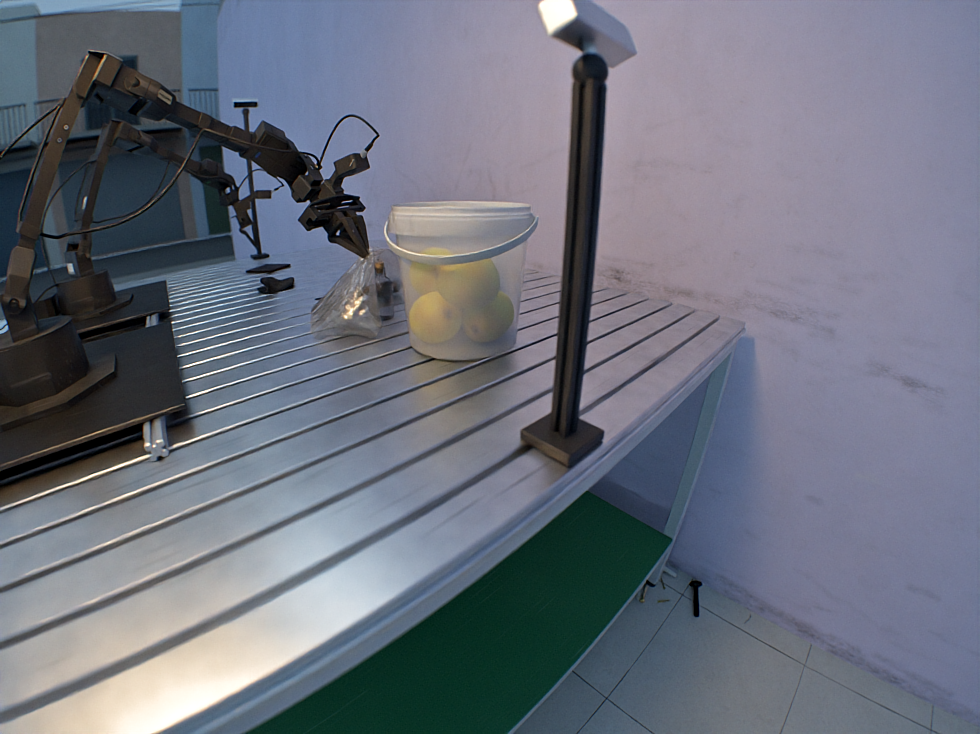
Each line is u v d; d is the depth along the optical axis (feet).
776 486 2.744
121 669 0.484
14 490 0.772
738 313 2.700
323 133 7.049
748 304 2.628
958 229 1.522
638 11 2.506
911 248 1.754
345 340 1.992
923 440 1.888
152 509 0.846
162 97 1.257
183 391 1.296
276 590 0.720
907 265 1.795
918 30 1.328
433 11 4.047
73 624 0.507
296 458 1.114
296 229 9.545
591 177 0.916
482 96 3.908
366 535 0.873
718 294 2.777
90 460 0.971
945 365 1.727
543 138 3.525
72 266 2.058
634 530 3.259
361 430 1.271
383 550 0.836
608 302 2.744
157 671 0.488
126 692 0.434
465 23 3.762
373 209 6.222
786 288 2.401
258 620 0.635
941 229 1.596
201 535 0.802
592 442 1.199
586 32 0.748
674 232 2.901
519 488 1.048
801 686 2.328
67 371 1.164
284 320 2.271
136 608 0.589
